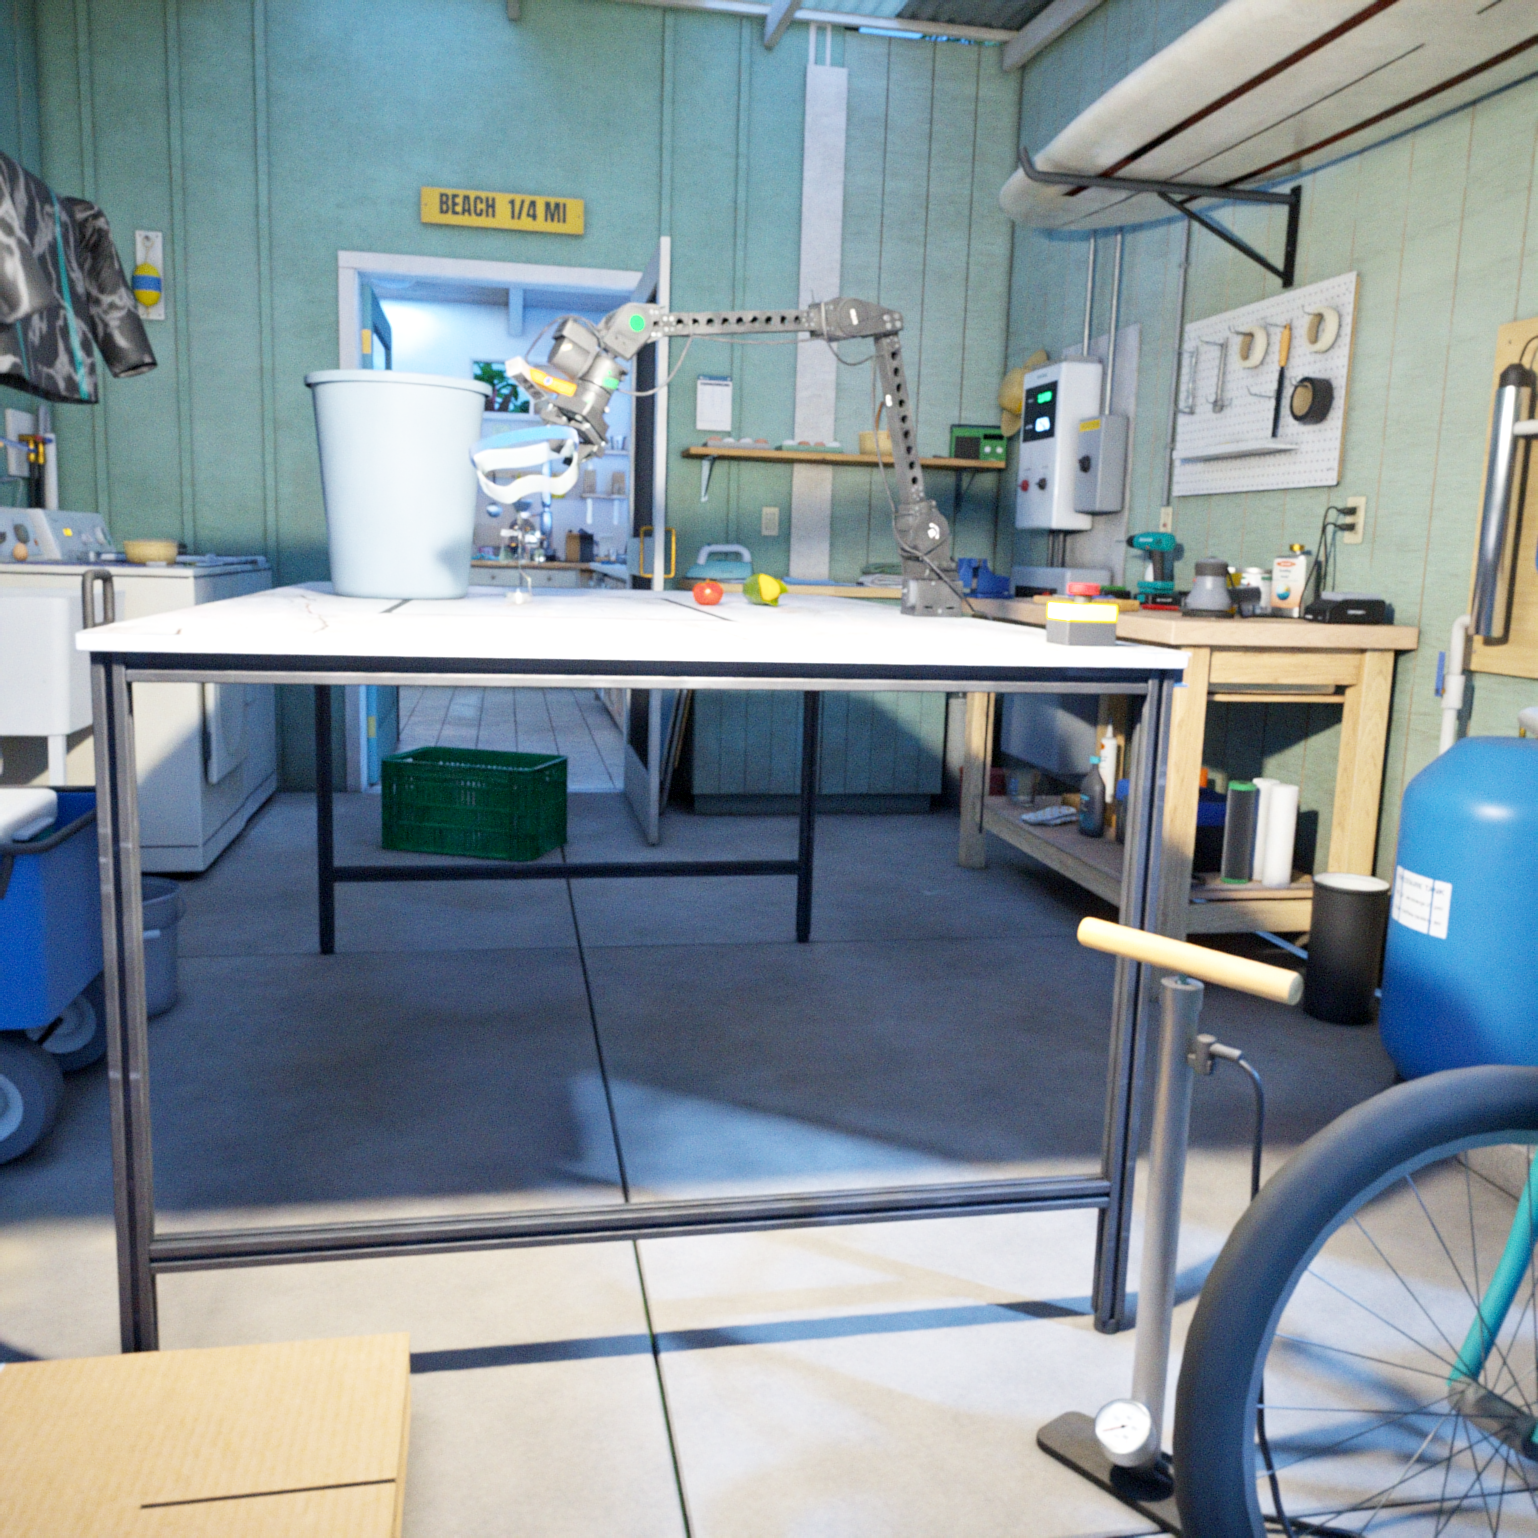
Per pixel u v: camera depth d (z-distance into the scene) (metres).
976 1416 1.635
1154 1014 3.116
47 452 4.874
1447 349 3.056
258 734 4.979
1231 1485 1.101
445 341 9.774
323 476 2.433
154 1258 1.552
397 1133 2.362
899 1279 1.939
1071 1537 1.440
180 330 5.122
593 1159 2.286
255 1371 1.506
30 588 3.750
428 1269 1.924
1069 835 3.891
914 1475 1.527
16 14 4.664
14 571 3.797
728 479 5.612
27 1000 2.130
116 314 2.544
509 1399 1.638
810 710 3.505
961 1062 2.781
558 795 4.623
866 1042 2.877
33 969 2.128
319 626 1.643
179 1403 1.446
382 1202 2.114
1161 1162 1.457
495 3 5.160
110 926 1.478
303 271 5.181
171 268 5.093
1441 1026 2.476
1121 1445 1.472
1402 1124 1.138
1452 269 3.040
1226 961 1.389
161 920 2.871
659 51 5.298
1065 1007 3.145
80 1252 1.939
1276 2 2.434
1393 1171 1.144
